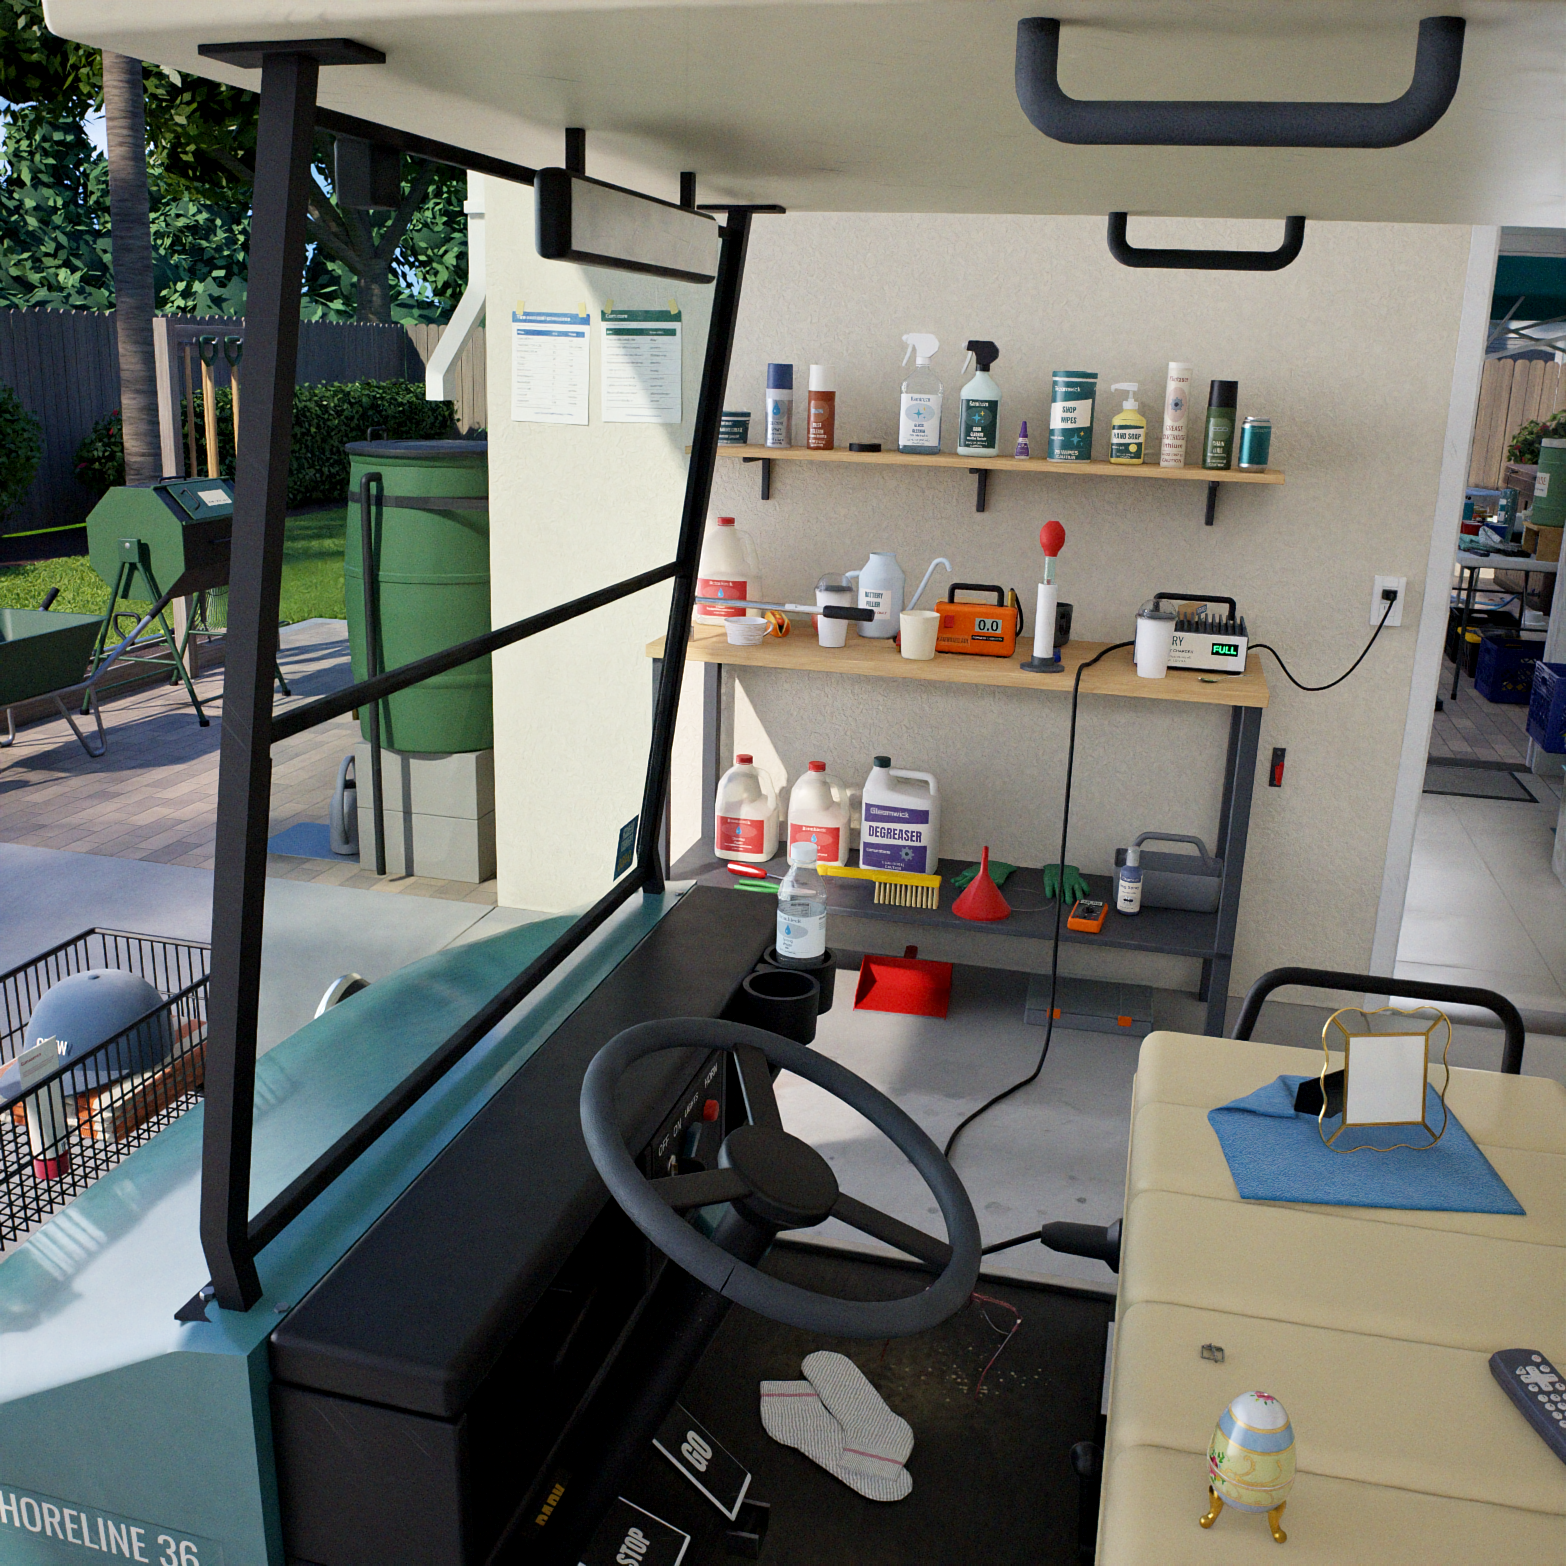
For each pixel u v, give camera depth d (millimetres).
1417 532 3507
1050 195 1594
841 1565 1630
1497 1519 1127
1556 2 681
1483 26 737
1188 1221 1528
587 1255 1542
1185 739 3770
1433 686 3577
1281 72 882
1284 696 3682
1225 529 3615
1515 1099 1802
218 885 1060
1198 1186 1604
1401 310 3391
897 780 3845
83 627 5591
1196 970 3919
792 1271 2167
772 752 4055
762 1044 1421
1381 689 3620
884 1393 1913
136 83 10854
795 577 3913
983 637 3491
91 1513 1199
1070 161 1318
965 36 821
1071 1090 3381
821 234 3670
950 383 3687
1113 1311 2133
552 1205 1314
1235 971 3893
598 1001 1730
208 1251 1153
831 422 3655
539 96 1061
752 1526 1651
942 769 3949
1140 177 1410
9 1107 1616
